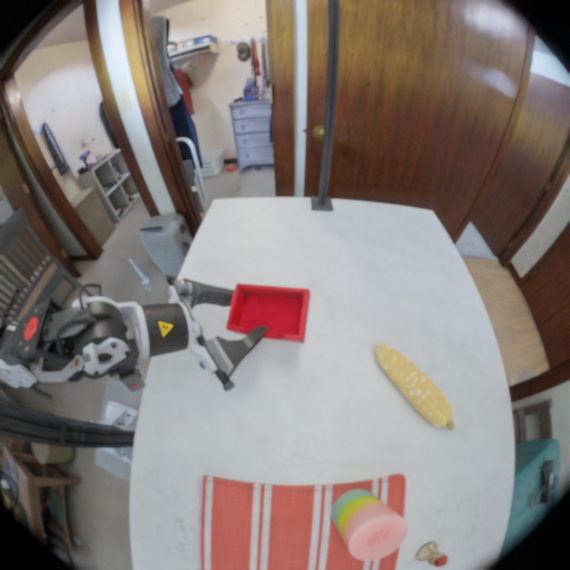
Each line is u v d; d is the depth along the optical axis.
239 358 0.208
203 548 0.114
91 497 0.433
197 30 1.121
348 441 0.231
